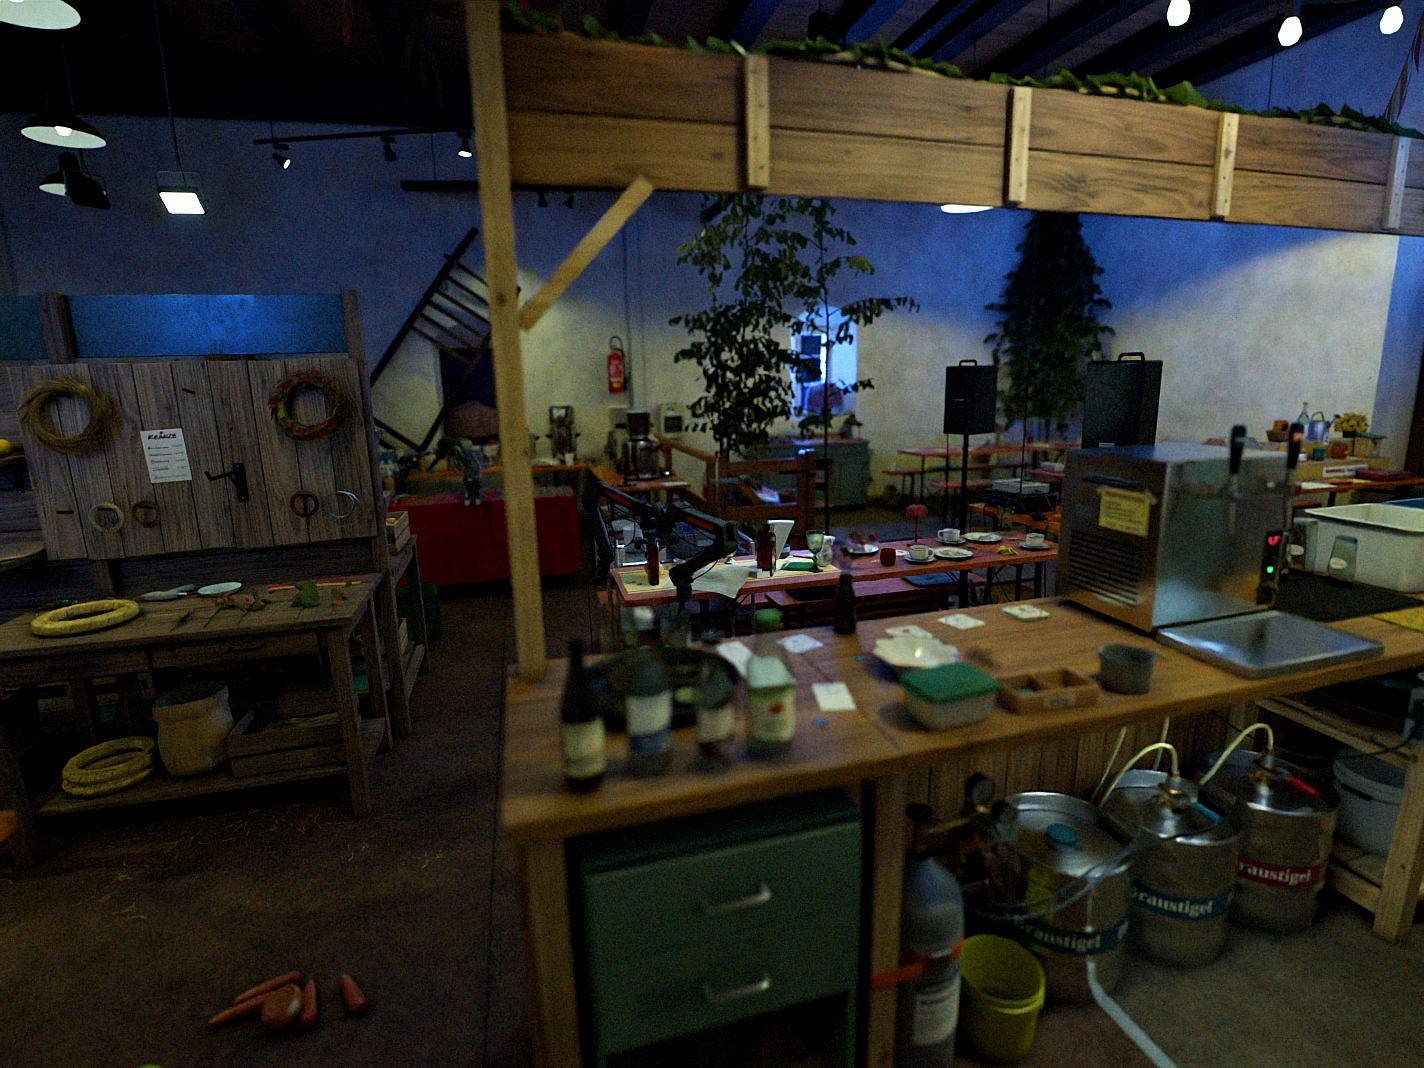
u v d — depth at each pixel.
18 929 2.080
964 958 1.759
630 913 1.173
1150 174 1.870
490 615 4.926
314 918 2.128
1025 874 1.771
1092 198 1.834
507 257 1.421
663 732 1.176
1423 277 5.511
